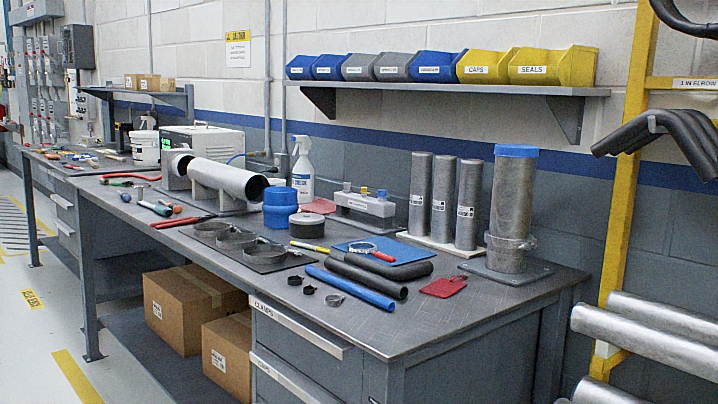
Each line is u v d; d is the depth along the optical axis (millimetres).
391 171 2002
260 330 1369
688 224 1274
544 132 1524
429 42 1798
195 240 1620
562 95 1369
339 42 2140
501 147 1341
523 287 1319
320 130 2296
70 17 4799
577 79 1332
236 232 1632
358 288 1217
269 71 2523
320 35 2225
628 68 1336
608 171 1401
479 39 1651
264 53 2554
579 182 1463
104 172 2894
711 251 1245
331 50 2183
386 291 1229
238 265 1410
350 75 1826
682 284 1299
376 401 1044
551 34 1476
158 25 3435
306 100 2347
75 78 4814
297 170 2145
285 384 1240
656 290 1345
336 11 2133
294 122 2433
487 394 1368
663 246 1323
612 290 1247
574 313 1145
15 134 7368
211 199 2149
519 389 1475
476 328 1194
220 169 1967
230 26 2762
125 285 3185
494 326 1242
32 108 5950
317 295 1225
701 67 1218
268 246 1521
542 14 1493
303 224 1663
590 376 1340
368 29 2014
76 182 2459
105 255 3061
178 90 3204
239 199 1988
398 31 1897
